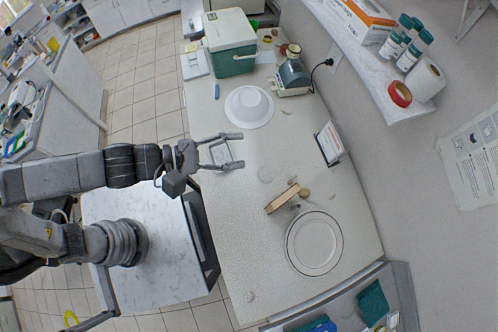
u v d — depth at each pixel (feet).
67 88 3.374
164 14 7.605
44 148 2.537
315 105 2.954
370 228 2.363
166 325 3.794
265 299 1.988
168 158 0.831
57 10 4.062
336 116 2.801
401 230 1.895
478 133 0.817
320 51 2.650
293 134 2.738
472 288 0.838
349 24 1.271
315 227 2.295
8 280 1.049
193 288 2.050
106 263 1.446
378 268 2.116
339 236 2.245
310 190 2.482
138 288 1.947
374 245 2.284
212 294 4.255
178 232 2.267
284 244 2.167
